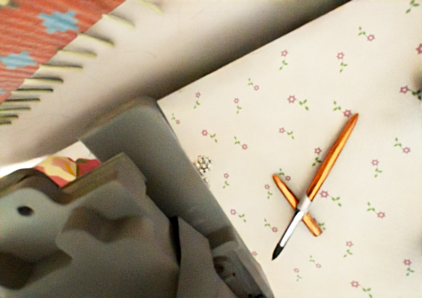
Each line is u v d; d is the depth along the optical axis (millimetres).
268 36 372
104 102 395
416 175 202
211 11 233
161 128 54
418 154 199
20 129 373
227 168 275
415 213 208
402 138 201
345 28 204
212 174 284
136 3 180
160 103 302
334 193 230
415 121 195
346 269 242
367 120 209
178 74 394
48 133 458
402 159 204
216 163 279
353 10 202
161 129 54
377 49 195
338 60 207
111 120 52
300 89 225
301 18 346
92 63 248
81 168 177
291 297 274
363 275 237
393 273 226
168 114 294
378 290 234
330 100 218
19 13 143
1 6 133
